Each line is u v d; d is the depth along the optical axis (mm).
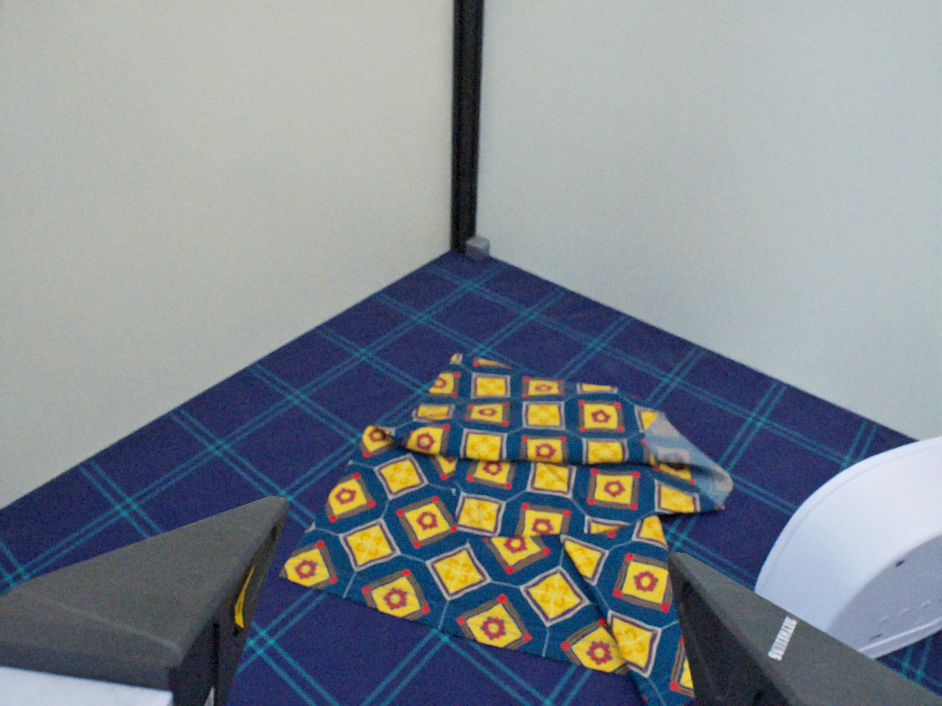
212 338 516
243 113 456
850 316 495
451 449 469
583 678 357
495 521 432
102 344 445
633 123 534
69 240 399
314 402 523
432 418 494
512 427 486
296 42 465
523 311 627
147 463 469
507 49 576
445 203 676
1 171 355
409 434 481
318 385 539
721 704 110
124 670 78
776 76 450
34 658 78
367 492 451
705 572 134
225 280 503
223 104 442
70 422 450
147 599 90
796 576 324
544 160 607
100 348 445
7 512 432
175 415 508
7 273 379
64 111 367
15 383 409
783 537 330
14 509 434
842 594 298
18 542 415
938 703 94
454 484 458
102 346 446
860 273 476
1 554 407
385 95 551
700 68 480
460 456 469
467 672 358
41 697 76
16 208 369
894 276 462
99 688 78
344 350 575
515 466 468
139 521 430
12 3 327
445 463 473
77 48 359
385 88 548
